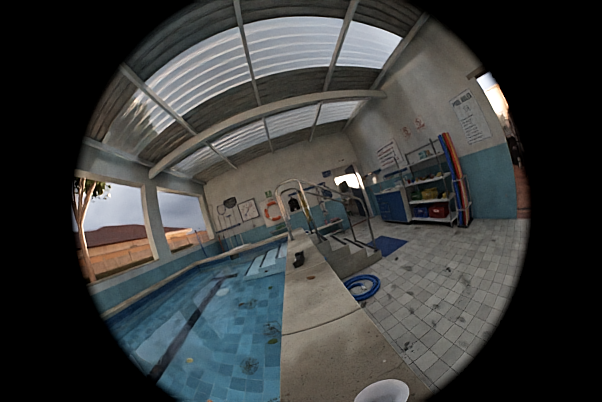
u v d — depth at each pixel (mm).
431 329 508
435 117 1496
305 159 4838
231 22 474
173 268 2025
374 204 4977
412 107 1892
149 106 854
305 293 626
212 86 1368
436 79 976
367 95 2297
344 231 4729
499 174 544
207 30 430
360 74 2013
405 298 1044
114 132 553
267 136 3453
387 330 793
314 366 214
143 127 1074
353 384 124
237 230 4598
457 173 1293
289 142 4613
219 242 4529
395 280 1415
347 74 1994
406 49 1024
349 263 2032
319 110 3040
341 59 1562
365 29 823
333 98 2241
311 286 675
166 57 420
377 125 3233
